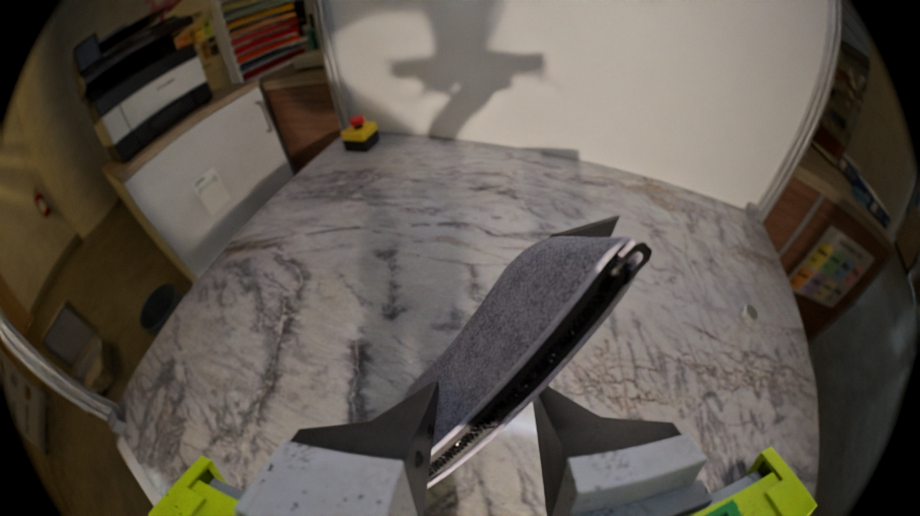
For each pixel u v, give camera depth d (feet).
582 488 0.165
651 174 1.890
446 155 2.134
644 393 0.961
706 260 1.372
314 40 2.912
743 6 0.748
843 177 1.398
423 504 0.256
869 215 0.951
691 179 1.759
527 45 1.569
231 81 3.163
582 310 0.284
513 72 1.745
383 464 0.204
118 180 1.633
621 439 0.212
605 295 0.282
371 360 1.137
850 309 2.879
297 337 1.206
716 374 0.947
